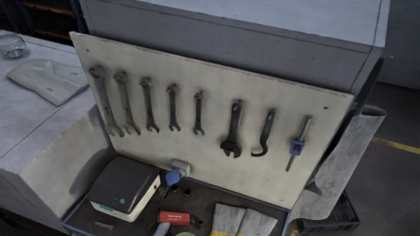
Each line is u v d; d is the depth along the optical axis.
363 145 1.239
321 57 0.780
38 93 1.357
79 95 1.365
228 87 0.931
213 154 1.241
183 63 0.921
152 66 0.979
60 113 1.284
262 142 1.018
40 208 1.353
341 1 0.872
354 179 2.693
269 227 1.351
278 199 1.328
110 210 1.292
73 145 1.291
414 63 3.350
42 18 3.989
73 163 1.334
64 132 1.213
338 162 1.320
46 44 1.654
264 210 1.426
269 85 0.868
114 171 1.362
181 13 0.829
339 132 1.324
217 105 1.010
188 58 0.911
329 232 2.351
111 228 1.331
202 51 0.902
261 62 0.857
